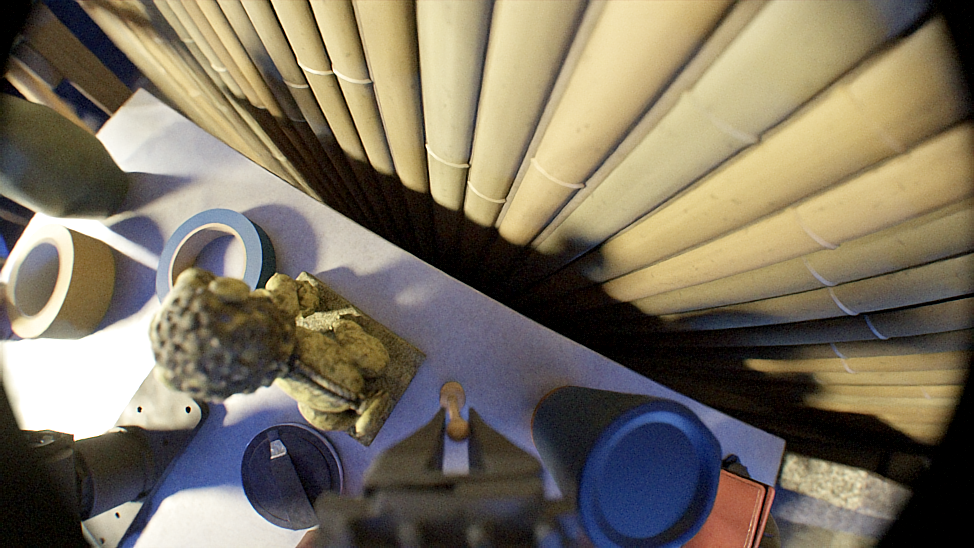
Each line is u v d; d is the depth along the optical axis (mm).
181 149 282
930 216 85
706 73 110
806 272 156
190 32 275
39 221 225
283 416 215
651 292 287
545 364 256
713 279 217
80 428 171
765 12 78
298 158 517
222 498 182
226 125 594
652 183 168
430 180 336
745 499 148
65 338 182
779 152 111
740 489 156
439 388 240
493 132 204
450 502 75
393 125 255
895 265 109
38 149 149
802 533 377
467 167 272
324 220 276
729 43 95
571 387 228
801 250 142
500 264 458
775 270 176
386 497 74
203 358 100
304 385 153
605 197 206
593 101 143
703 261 205
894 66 60
